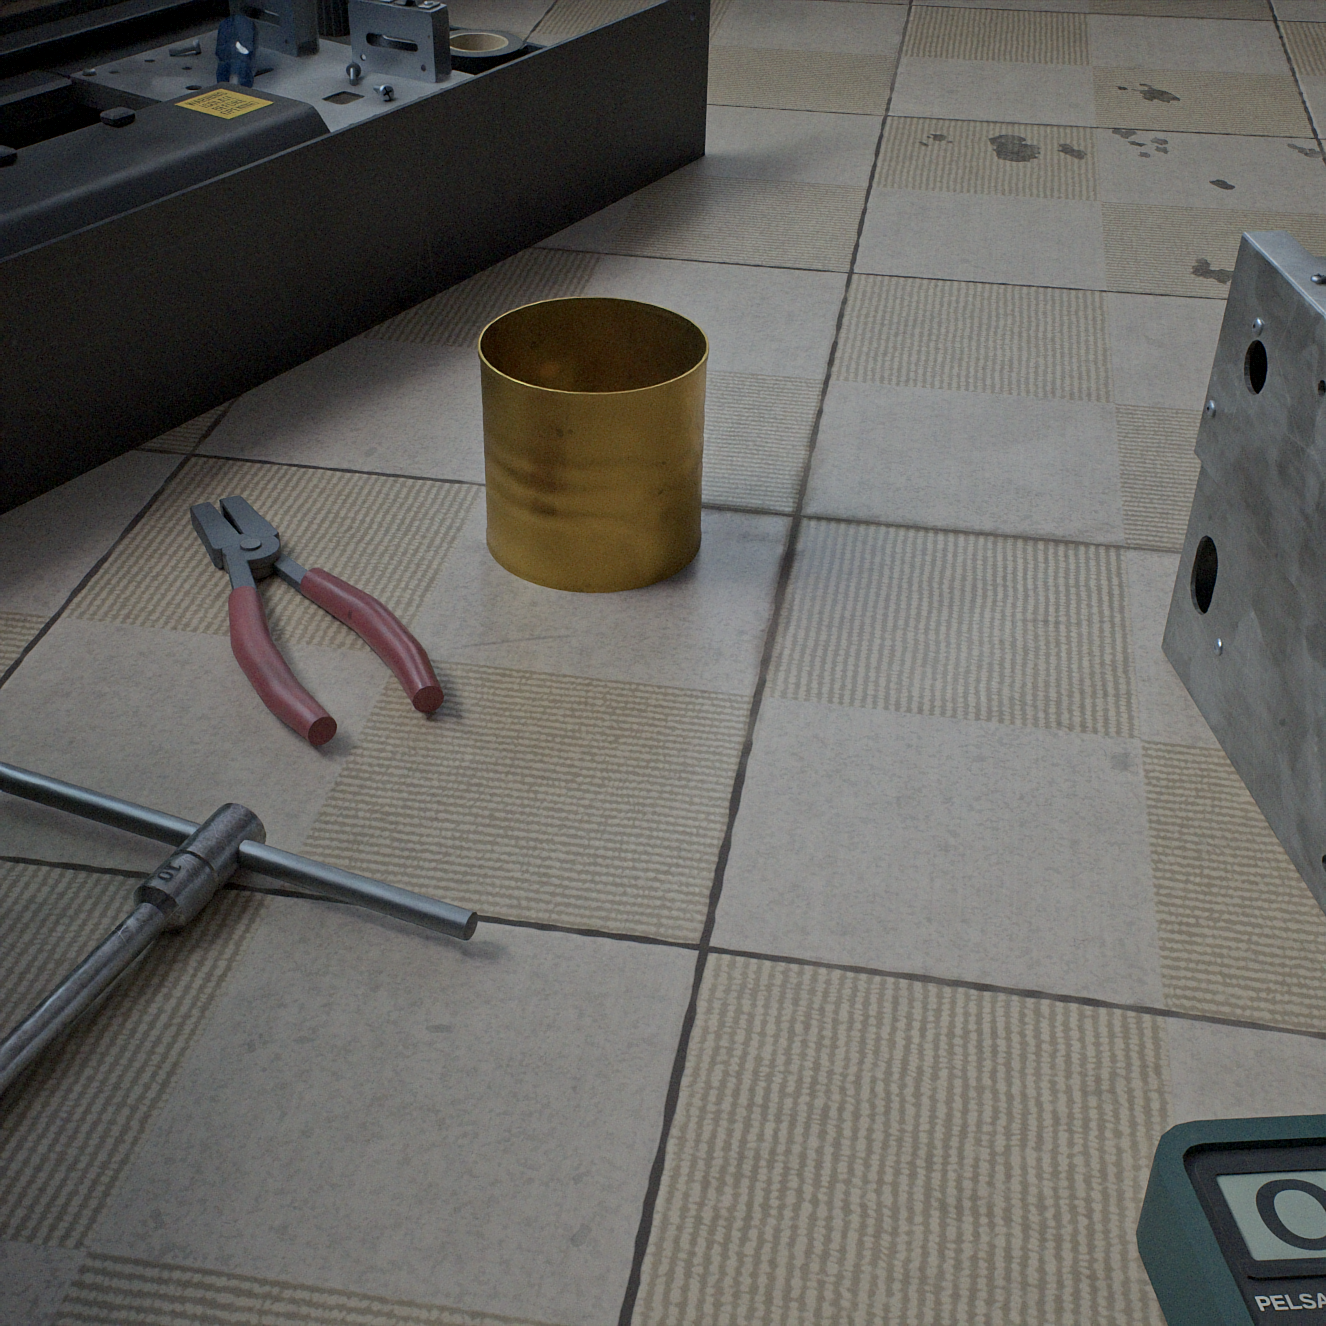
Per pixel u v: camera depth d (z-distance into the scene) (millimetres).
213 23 1241
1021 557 842
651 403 767
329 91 1126
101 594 806
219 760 708
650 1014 598
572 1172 545
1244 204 1218
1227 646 711
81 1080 573
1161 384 994
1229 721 712
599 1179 543
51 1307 507
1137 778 706
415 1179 542
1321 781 638
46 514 863
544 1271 516
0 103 1092
